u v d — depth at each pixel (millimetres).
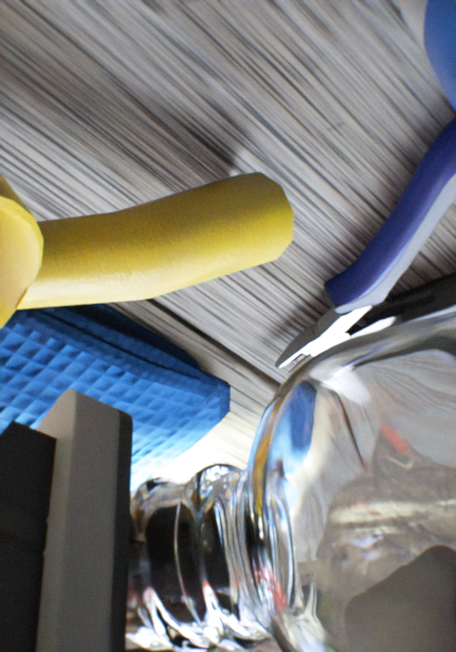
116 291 285
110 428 120
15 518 110
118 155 319
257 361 406
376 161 346
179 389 382
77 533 107
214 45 299
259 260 324
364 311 384
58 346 349
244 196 313
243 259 315
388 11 304
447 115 339
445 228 378
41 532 110
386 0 301
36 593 105
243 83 311
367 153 343
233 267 315
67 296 276
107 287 281
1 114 297
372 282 369
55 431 122
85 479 113
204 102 312
